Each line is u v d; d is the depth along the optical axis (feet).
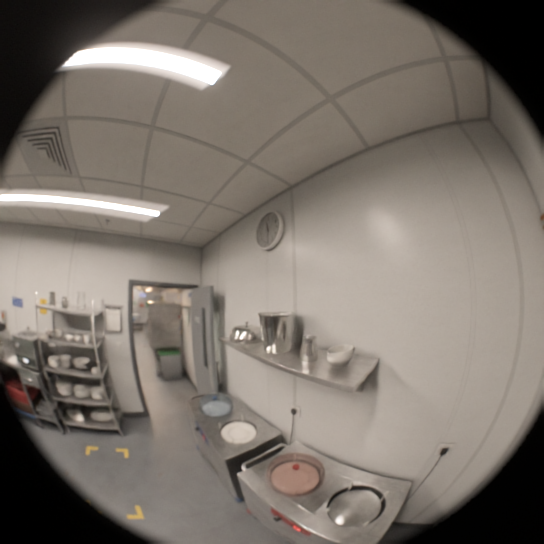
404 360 1.762
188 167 2.800
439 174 1.465
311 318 3.089
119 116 1.056
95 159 1.571
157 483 1.394
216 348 6.198
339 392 2.410
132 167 2.293
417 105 1.070
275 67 1.025
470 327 1.125
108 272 5.028
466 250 1.264
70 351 2.975
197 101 1.397
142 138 1.714
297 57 0.863
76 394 2.053
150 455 2.515
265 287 4.181
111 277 5.118
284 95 1.477
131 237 5.889
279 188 3.843
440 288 1.542
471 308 1.157
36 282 1.979
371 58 0.648
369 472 1.383
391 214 2.123
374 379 2.028
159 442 3.420
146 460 2.175
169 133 1.829
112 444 1.936
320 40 0.571
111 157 1.769
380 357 2.043
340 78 1.094
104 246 4.921
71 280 3.606
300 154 2.703
